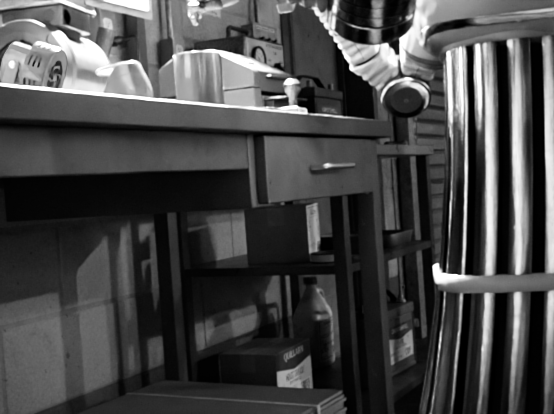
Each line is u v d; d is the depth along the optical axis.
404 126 4.183
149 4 1.927
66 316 2.072
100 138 1.157
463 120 1.217
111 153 1.176
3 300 1.896
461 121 1.221
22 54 1.188
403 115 1.696
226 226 2.760
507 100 1.207
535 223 1.205
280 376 2.396
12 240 1.928
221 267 2.392
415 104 1.675
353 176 1.890
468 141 1.219
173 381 2.160
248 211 2.395
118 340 2.249
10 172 1.008
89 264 2.156
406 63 1.626
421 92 1.658
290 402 1.875
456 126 1.231
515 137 1.184
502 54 1.206
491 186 1.196
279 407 1.840
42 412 1.990
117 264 2.255
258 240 2.394
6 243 1.912
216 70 1.475
